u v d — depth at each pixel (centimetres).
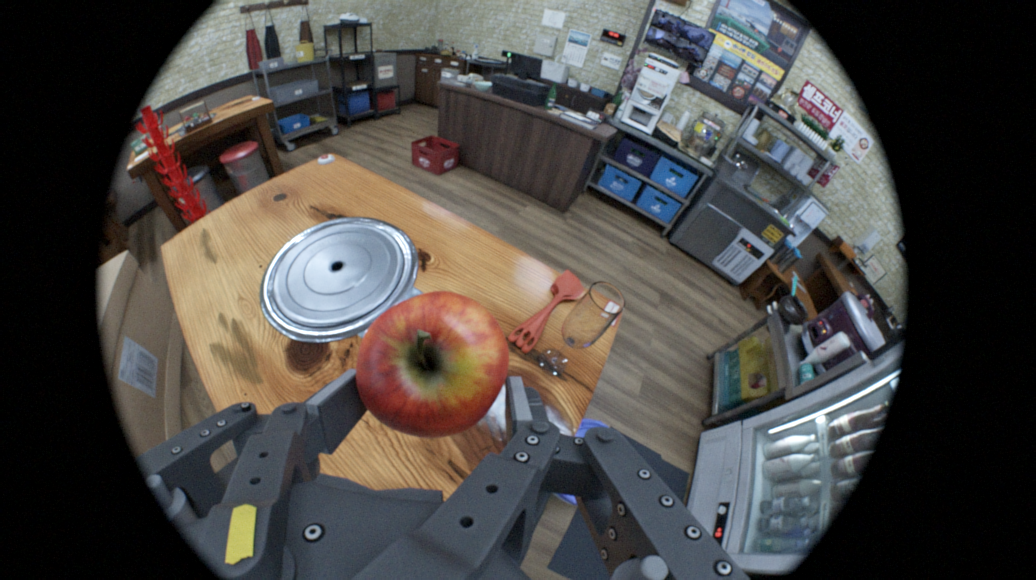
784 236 151.0
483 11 260.4
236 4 95.8
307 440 6.6
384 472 31.0
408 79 333.4
